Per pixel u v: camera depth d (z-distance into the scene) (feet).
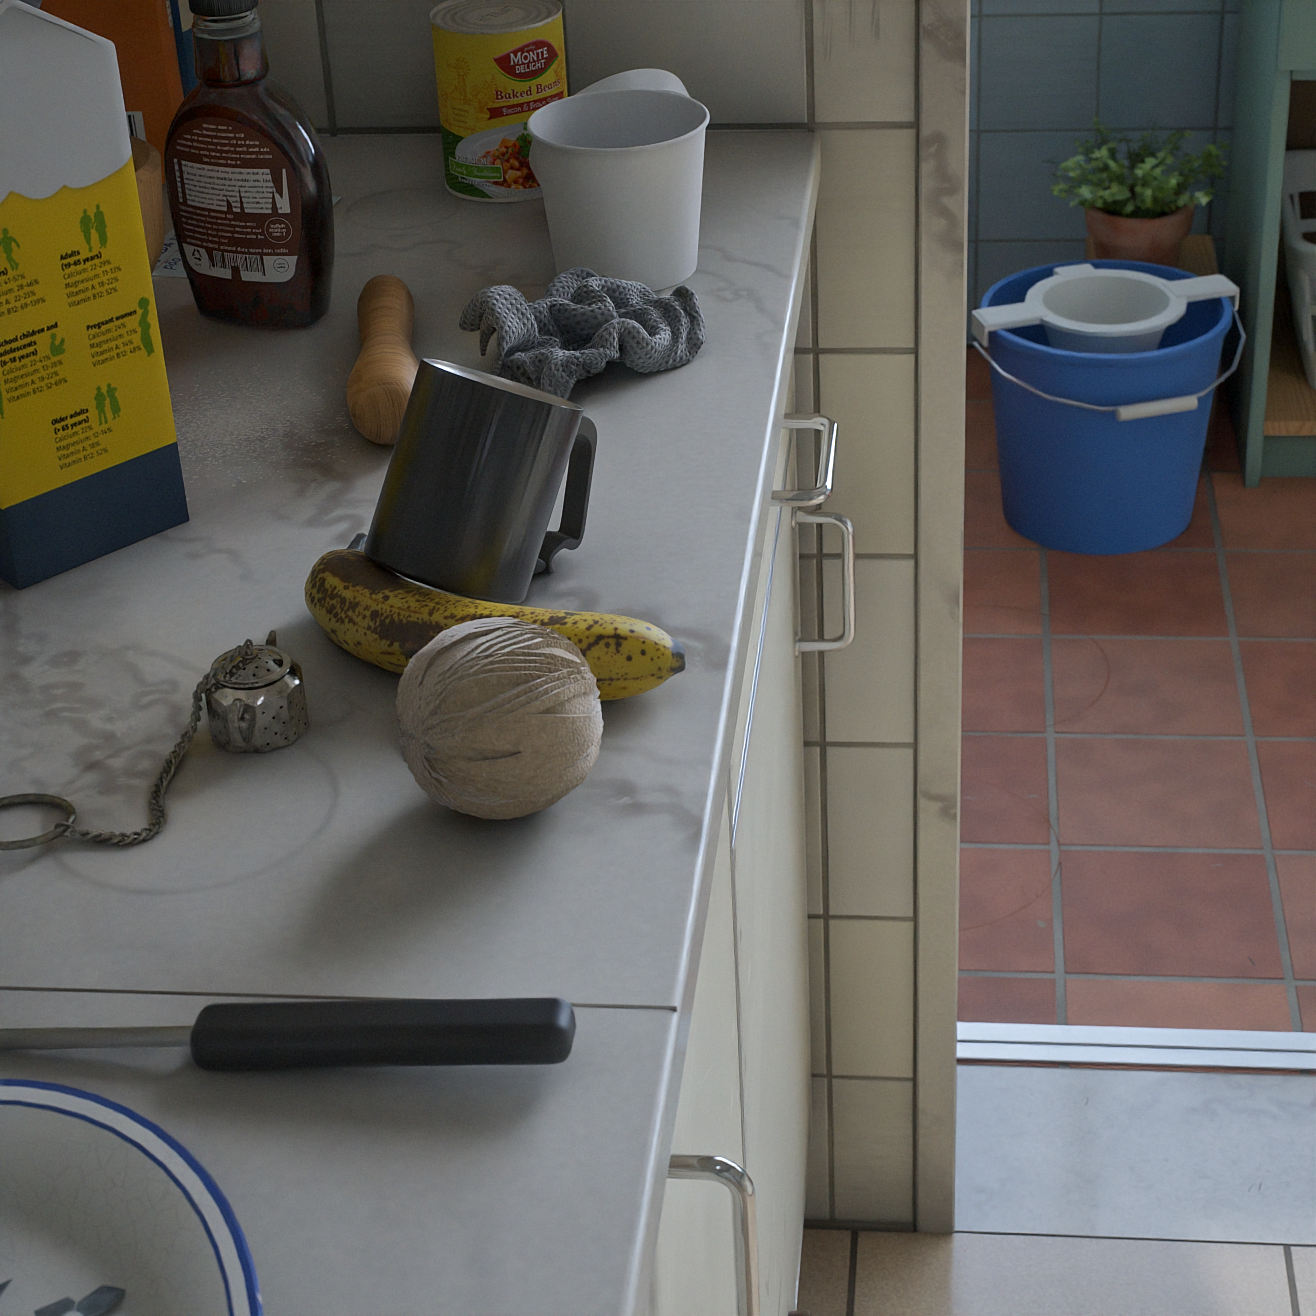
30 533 3.683
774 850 5.121
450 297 4.562
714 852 3.181
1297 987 7.483
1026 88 10.844
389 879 3.046
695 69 5.205
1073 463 9.556
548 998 2.720
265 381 4.291
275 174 4.318
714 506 3.825
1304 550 9.721
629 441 4.028
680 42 5.181
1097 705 8.849
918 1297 6.497
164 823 3.164
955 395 5.482
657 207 4.449
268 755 3.294
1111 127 10.887
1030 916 7.840
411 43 5.242
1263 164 9.636
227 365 4.355
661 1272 3.252
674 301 4.308
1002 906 7.890
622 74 4.668
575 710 3.046
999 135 10.957
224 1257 2.395
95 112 3.517
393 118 5.327
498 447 3.405
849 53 5.155
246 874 3.069
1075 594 9.515
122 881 3.069
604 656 3.304
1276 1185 6.780
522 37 4.804
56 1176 2.545
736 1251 3.064
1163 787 8.401
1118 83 10.789
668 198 4.452
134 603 3.656
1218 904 7.845
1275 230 9.622
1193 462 9.706
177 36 5.069
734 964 4.246
